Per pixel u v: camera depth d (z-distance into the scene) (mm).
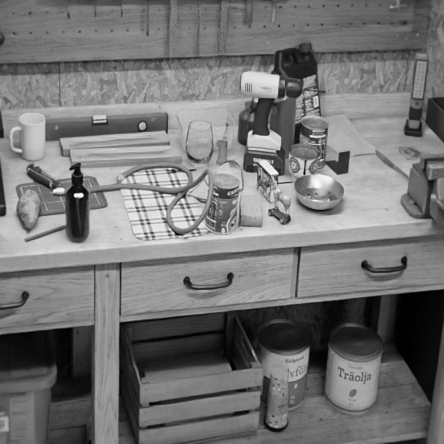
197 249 2739
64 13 3046
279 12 3225
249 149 3057
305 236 2814
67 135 3161
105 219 2784
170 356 3415
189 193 2923
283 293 2907
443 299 3478
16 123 3141
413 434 3337
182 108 3269
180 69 3238
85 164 3018
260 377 3190
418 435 3345
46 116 3159
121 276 2749
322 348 3789
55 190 2857
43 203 2823
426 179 2862
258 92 2993
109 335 2812
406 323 3780
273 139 3045
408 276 3001
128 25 3111
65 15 3049
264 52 3262
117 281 2756
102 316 2784
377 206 2952
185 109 3273
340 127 3358
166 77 3236
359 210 2925
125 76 3198
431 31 3425
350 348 3356
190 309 2856
